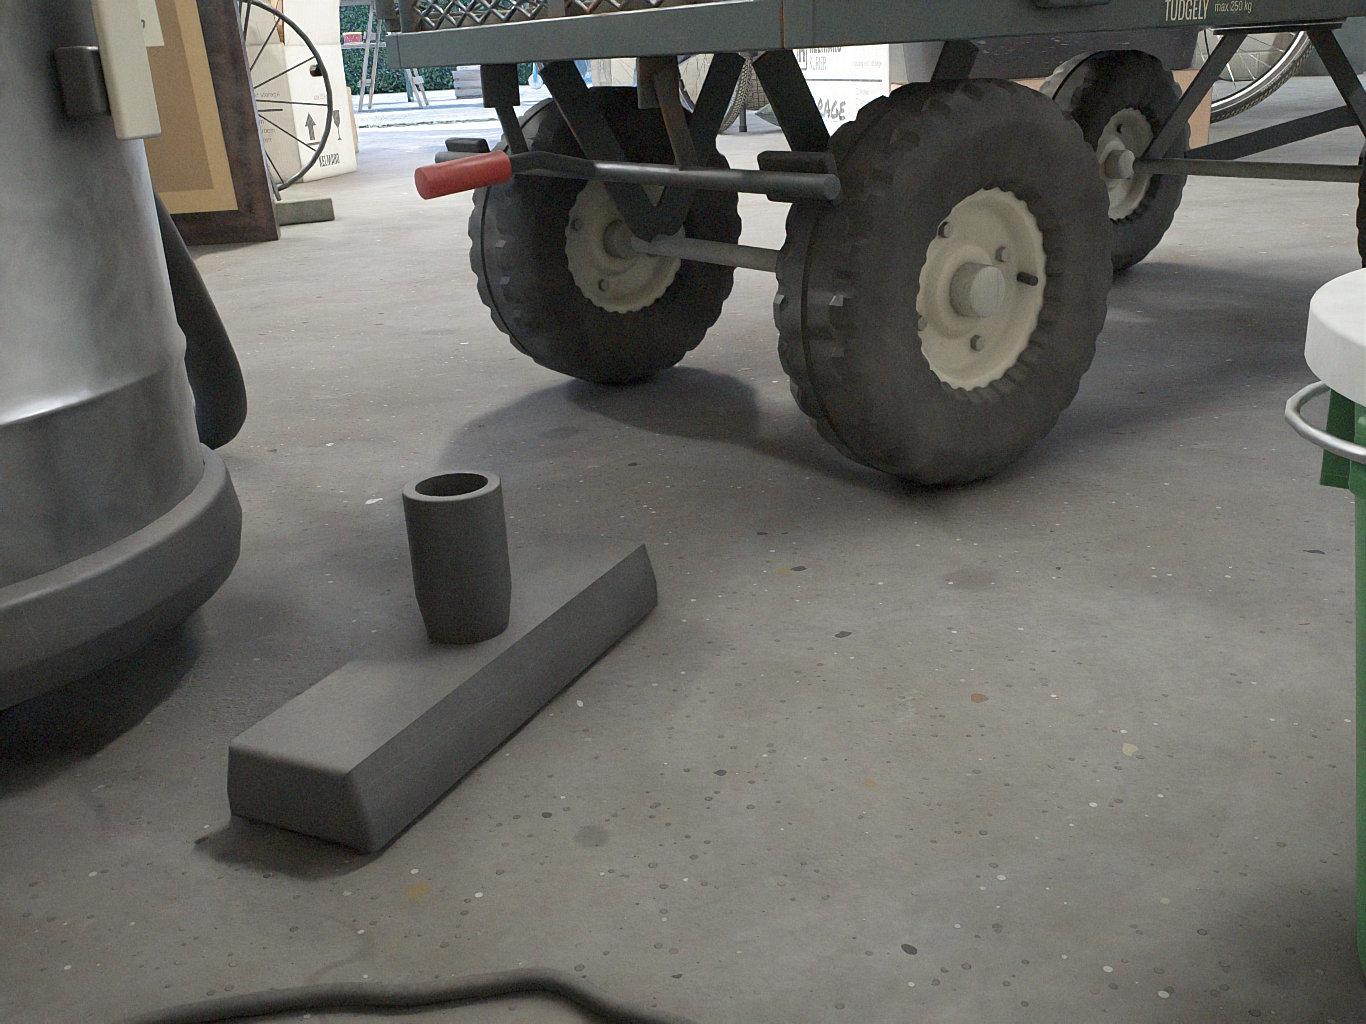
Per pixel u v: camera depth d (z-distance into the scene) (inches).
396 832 19.61
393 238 88.65
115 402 22.27
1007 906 17.49
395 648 22.66
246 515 34.64
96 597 21.64
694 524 32.18
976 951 16.66
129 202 22.83
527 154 33.70
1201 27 144.89
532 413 43.05
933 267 32.13
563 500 34.45
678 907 17.84
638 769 21.32
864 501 33.13
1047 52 107.07
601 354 44.40
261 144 88.11
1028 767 20.76
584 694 23.93
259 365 52.35
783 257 30.73
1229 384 41.94
